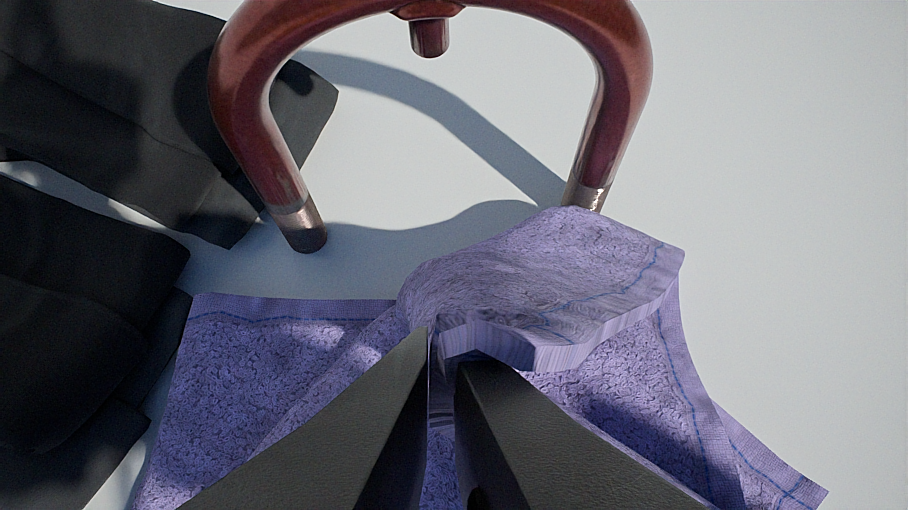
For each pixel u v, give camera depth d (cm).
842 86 30.3
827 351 26.0
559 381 23.2
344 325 25.7
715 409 22.6
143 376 24.7
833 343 26.1
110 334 23.7
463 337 9.3
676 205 28.2
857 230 27.8
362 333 24.5
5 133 25.7
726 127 29.5
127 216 28.0
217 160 25.8
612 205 28.2
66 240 26.4
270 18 15.2
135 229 26.1
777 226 27.9
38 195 26.6
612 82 18.5
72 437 23.2
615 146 21.5
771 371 25.8
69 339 23.3
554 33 31.3
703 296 26.8
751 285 27.0
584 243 22.6
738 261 27.3
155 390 25.5
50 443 22.0
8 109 27.4
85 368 22.8
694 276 27.1
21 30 28.6
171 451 23.4
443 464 21.2
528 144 29.2
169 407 23.9
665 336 25.3
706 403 22.8
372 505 6.8
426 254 27.4
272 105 27.7
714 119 29.7
